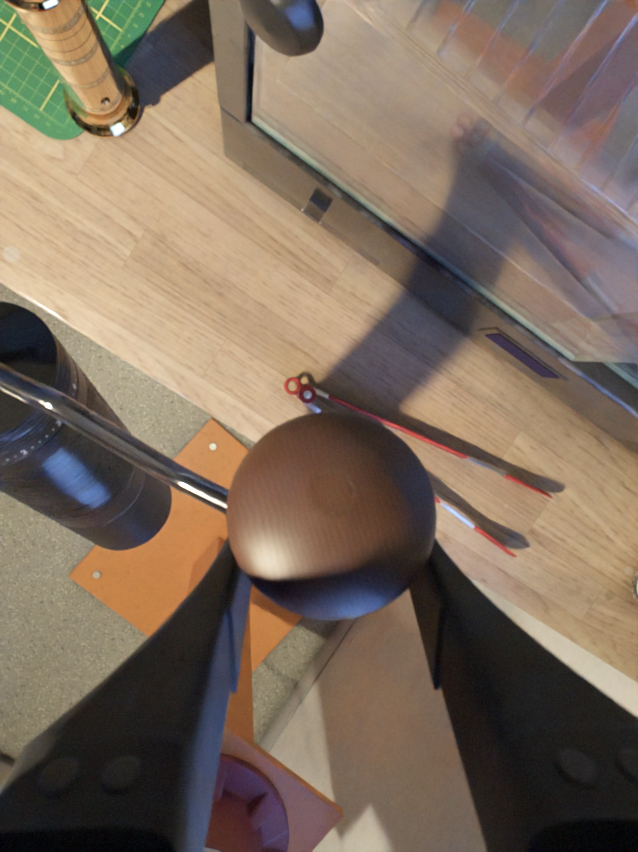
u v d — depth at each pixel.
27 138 0.462
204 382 0.505
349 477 0.108
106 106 0.427
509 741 0.075
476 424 0.545
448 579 0.111
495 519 0.560
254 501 0.110
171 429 1.402
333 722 1.262
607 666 0.739
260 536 0.108
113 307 0.487
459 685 0.094
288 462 0.112
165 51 0.468
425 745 0.957
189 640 0.093
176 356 0.499
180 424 1.403
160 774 0.070
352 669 1.322
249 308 0.503
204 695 0.085
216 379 0.506
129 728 0.075
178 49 0.469
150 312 0.492
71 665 1.441
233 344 0.505
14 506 1.374
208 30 0.471
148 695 0.081
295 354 0.513
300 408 0.520
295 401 0.519
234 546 0.112
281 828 0.631
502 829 0.074
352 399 0.526
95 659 1.447
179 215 0.485
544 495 0.532
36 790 0.067
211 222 0.489
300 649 1.519
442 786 0.872
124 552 1.411
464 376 0.537
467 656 0.092
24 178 0.466
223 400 0.510
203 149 0.481
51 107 0.460
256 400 0.514
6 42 0.450
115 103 0.439
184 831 0.068
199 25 0.469
